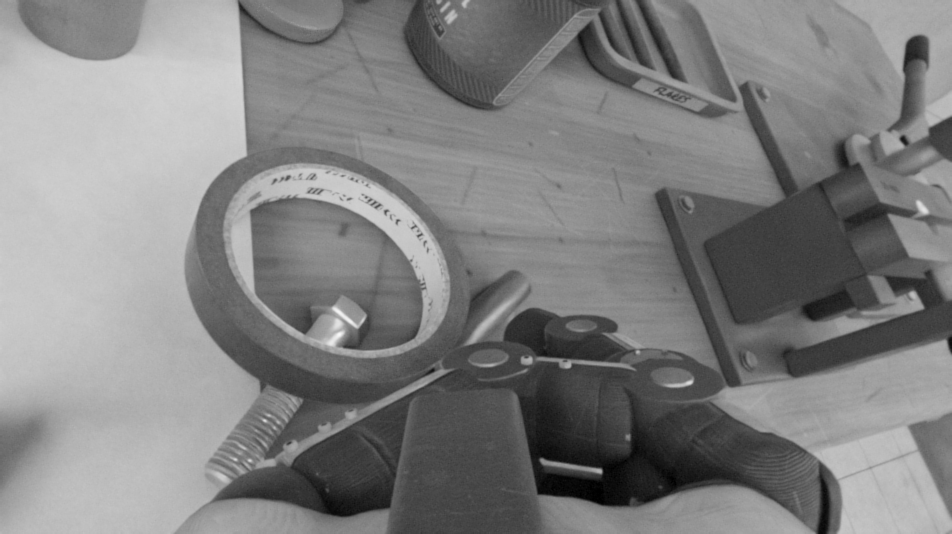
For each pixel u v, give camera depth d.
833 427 0.389
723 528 0.079
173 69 0.227
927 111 1.381
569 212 0.330
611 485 0.125
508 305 0.255
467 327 0.237
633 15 0.456
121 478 0.164
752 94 0.533
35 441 0.157
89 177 0.193
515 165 0.321
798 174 0.510
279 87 0.255
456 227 0.277
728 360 0.342
